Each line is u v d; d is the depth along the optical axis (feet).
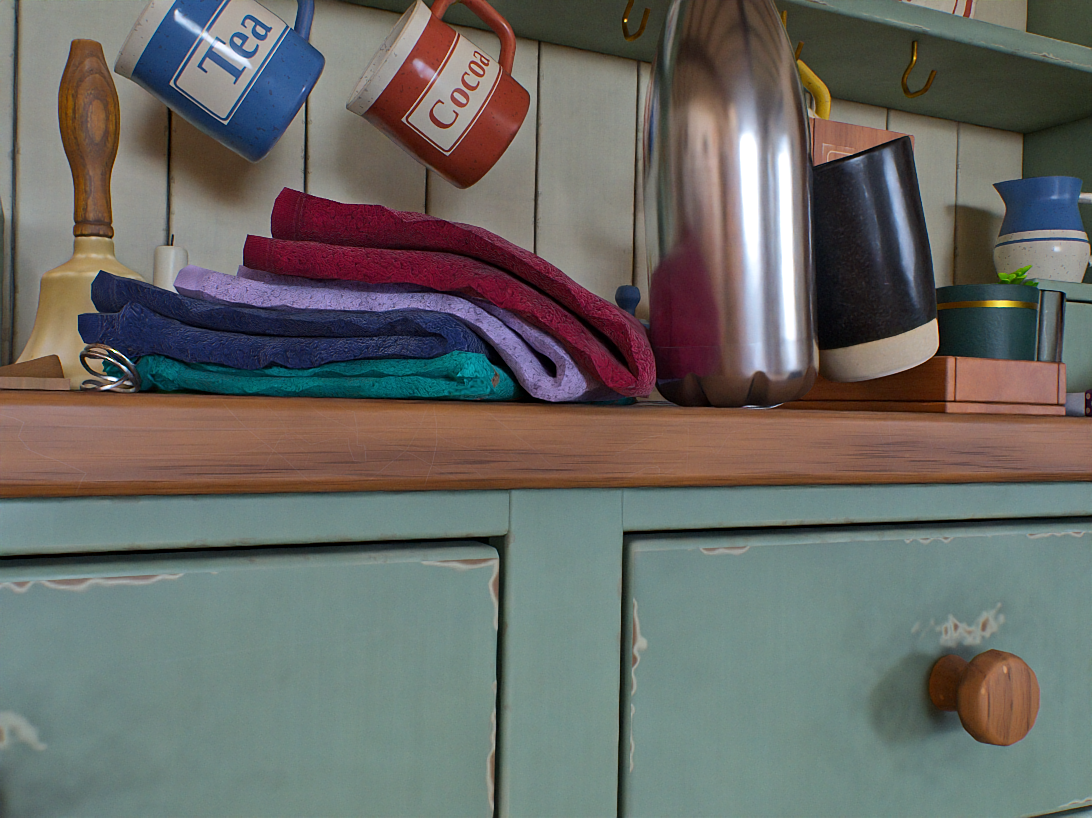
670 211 1.428
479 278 1.152
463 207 2.769
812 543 1.428
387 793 1.163
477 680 1.210
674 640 1.330
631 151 2.997
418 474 1.104
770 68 1.389
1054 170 3.598
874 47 2.856
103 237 1.556
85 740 1.027
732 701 1.371
